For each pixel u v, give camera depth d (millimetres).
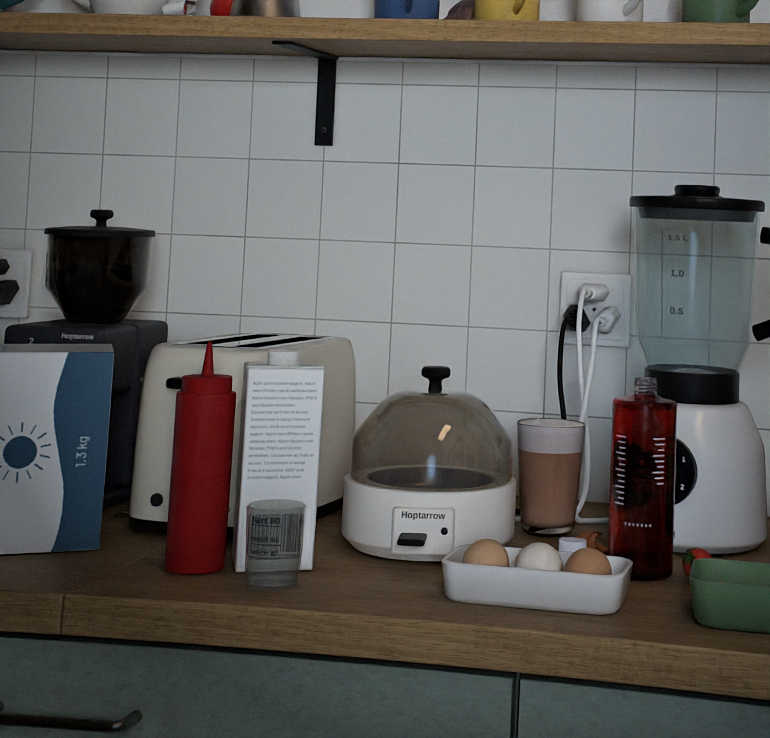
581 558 1393
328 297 1991
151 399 1653
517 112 1957
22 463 1553
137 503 1648
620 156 1926
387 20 1798
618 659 1301
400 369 1966
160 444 1642
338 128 2003
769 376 1872
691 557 1506
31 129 2089
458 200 1965
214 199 2031
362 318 1980
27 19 1889
